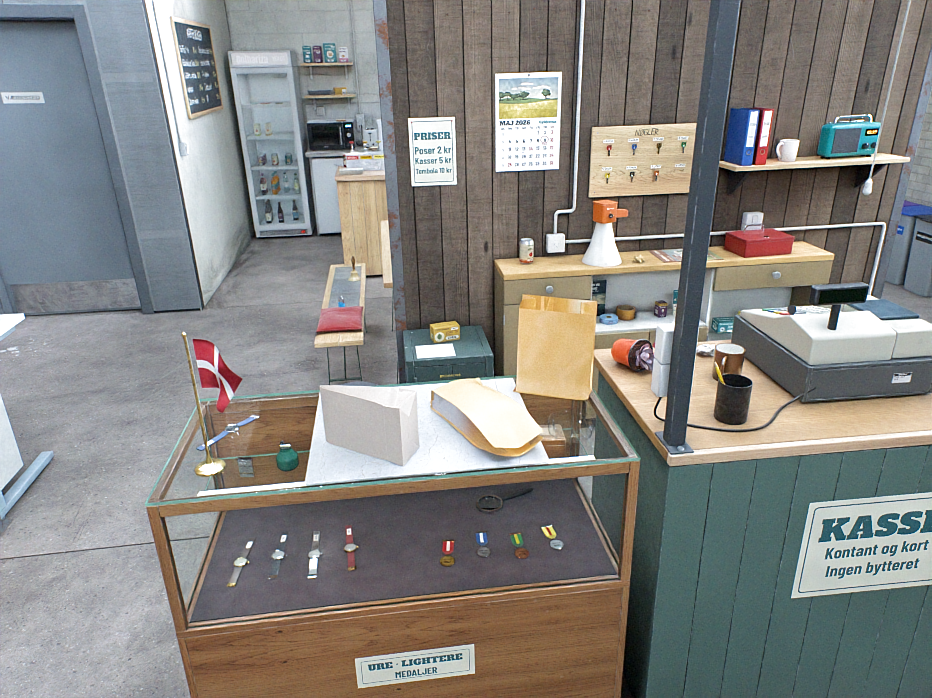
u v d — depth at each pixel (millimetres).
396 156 3071
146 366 4381
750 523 1682
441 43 2918
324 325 3593
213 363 1460
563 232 3308
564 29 2958
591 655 1790
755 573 1748
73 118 4830
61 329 5037
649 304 3505
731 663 1863
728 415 1691
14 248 5113
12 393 4062
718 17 1250
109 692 2112
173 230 5102
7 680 2169
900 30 3149
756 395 1842
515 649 1748
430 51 2924
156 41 4760
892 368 1774
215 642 1615
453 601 1662
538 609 1707
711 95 1302
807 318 1814
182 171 5122
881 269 3606
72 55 4684
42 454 3325
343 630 1652
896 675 1962
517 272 3098
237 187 7013
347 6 7254
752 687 1910
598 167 3191
